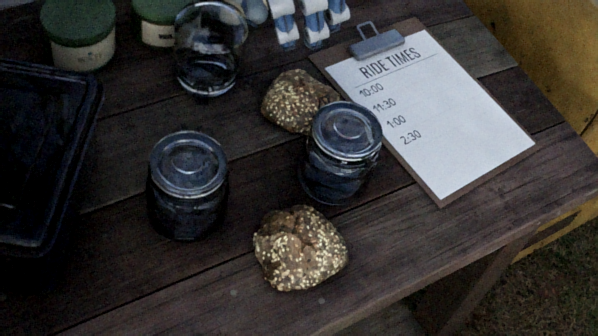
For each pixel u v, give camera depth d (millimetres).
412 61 1118
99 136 863
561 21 1344
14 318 700
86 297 742
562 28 1348
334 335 1479
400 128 1028
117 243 792
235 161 911
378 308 888
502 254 1247
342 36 1108
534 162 1082
